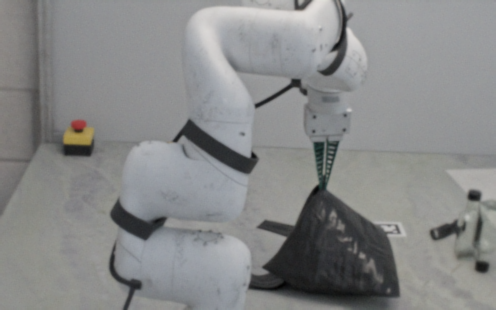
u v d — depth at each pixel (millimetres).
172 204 1122
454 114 2381
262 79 2339
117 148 2348
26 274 1710
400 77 2343
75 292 1659
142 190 1121
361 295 1654
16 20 2314
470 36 2306
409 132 2397
